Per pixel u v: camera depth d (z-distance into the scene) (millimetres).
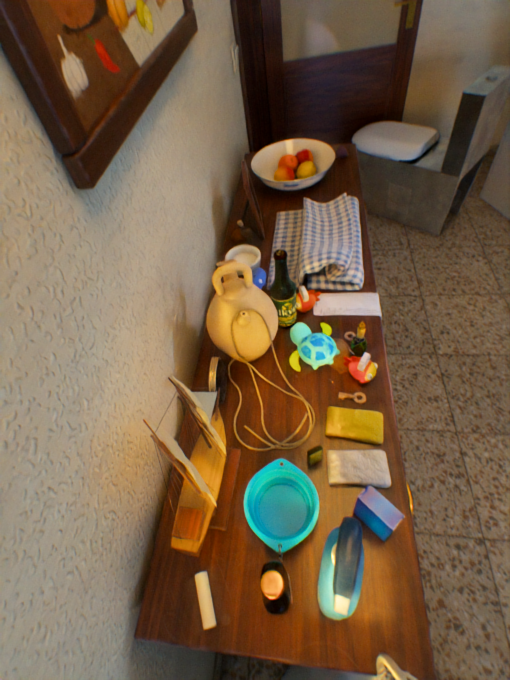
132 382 627
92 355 513
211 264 1119
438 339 1854
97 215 526
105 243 546
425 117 2649
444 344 1831
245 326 776
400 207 2359
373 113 2511
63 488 455
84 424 496
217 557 650
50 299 432
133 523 632
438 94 2532
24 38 356
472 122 1767
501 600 1205
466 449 1510
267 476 688
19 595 386
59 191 448
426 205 2223
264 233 1214
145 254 676
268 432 780
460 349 1802
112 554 567
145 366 676
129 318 617
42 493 420
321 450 691
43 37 383
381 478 676
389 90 2401
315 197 1302
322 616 581
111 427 562
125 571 606
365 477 682
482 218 2373
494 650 1132
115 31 548
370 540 635
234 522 681
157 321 728
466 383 1688
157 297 728
